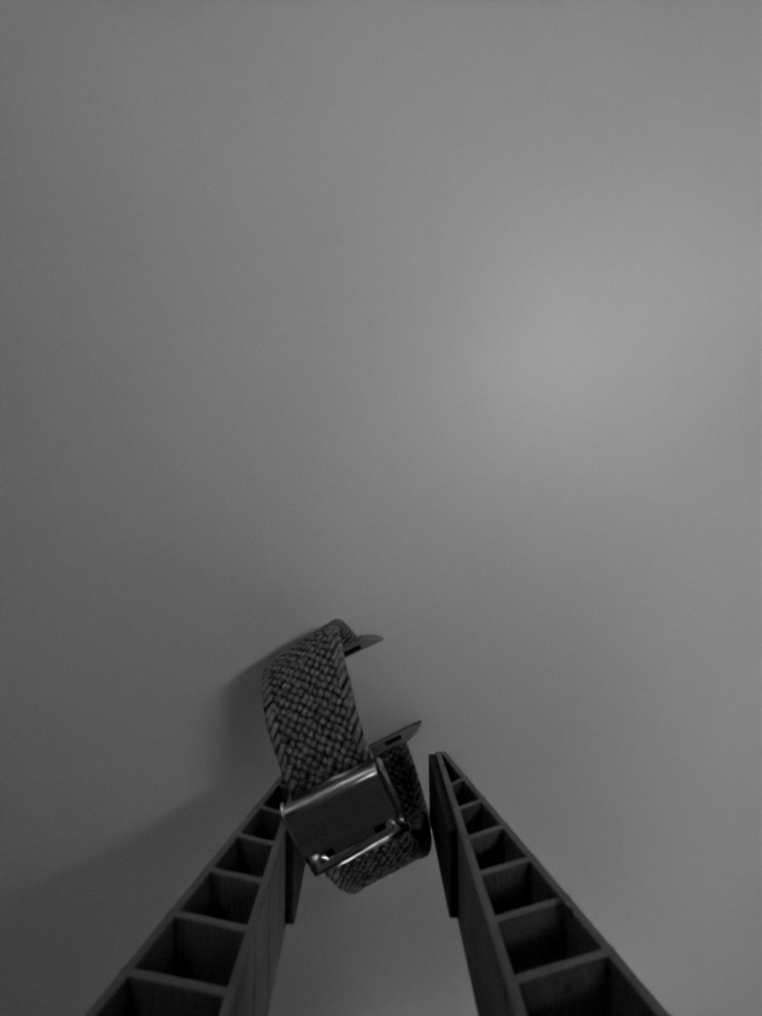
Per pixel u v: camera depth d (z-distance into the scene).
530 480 0.148
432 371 0.148
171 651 0.144
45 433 0.144
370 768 0.095
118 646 0.144
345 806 0.094
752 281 0.151
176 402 0.145
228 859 0.089
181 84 0.146
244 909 0.081
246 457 0.145
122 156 0.145
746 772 0.149
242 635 0.145
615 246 0.150
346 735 0.100
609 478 0.149
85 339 0.144
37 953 0.142
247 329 0.146
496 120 0.149
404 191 0.148
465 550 0.147
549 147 0.150
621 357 0.149
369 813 0.095
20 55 0.145
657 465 0.149
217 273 0.146
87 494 0.144
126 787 0.143
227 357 0.146
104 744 0.143
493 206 0.149
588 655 0.148
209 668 0.144
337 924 0.145
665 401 0.150
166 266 0.145
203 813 0.144
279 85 0.147
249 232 0.146
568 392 0.149
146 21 0.146
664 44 0.151
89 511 0.144
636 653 0.148
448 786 0.110
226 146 0.146
